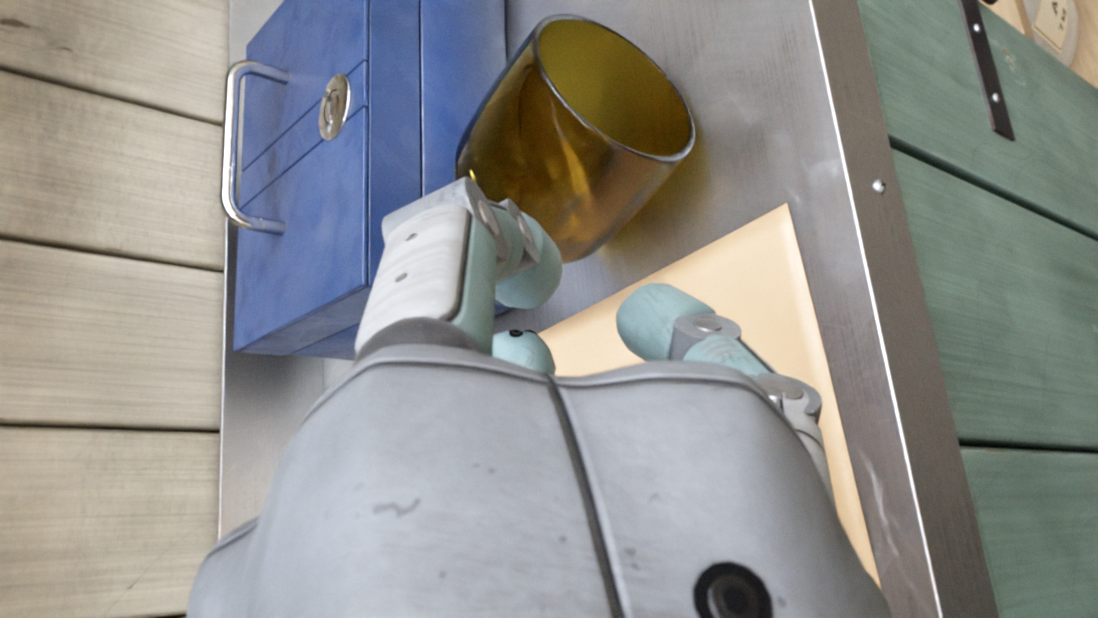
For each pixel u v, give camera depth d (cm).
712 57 35.8
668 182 36.9
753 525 9.1
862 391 28.8
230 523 54.1
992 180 40.1
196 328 56.9
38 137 54.0
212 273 58.7
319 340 48.9
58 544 48.5
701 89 36.1
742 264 33.2
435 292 12.3
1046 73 50.1
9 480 47.9
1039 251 41.5
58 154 54.5
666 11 38.3
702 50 36.3
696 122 36.1
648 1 39.3
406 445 9.3
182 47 62.1
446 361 10.5
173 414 54.5
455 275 12.9
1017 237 40.2
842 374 29.4
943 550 27.0
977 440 32.3
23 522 47.8
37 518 48.2
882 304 29.1
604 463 9.5
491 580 8.2
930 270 33.3
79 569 48.8
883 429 28.0
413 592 8.1
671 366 10.8
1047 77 50.0
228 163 45.1
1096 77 95.3
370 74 41.3
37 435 49.4
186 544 52.7
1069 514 34.5
